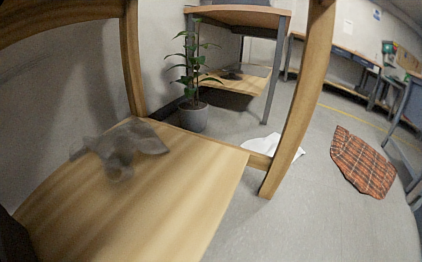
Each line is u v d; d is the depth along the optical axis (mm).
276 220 484
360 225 383
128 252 201
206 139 560
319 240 385
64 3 153
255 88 1045
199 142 511
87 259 153
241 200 565
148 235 243
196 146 493
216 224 283
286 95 1687
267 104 969
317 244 373
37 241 107
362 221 396
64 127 398
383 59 1460
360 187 547
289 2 1895
